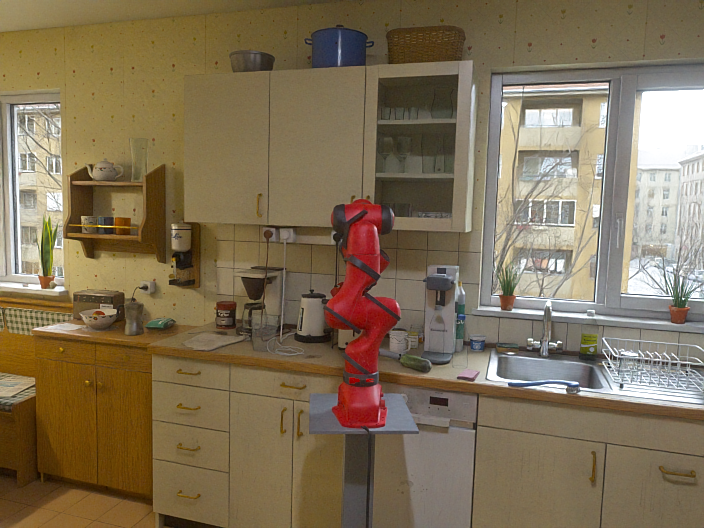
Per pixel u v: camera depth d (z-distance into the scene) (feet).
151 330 9.473
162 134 9.866
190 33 9.532
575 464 6.390
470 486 6.782
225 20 9.315
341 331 7.910
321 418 5.714
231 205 8.357
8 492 9.331
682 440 6.033
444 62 7.248
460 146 7.276
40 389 9.420
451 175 7.445
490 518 6.740
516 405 6.535
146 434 8.834
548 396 6.354
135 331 9.075
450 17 8.221
